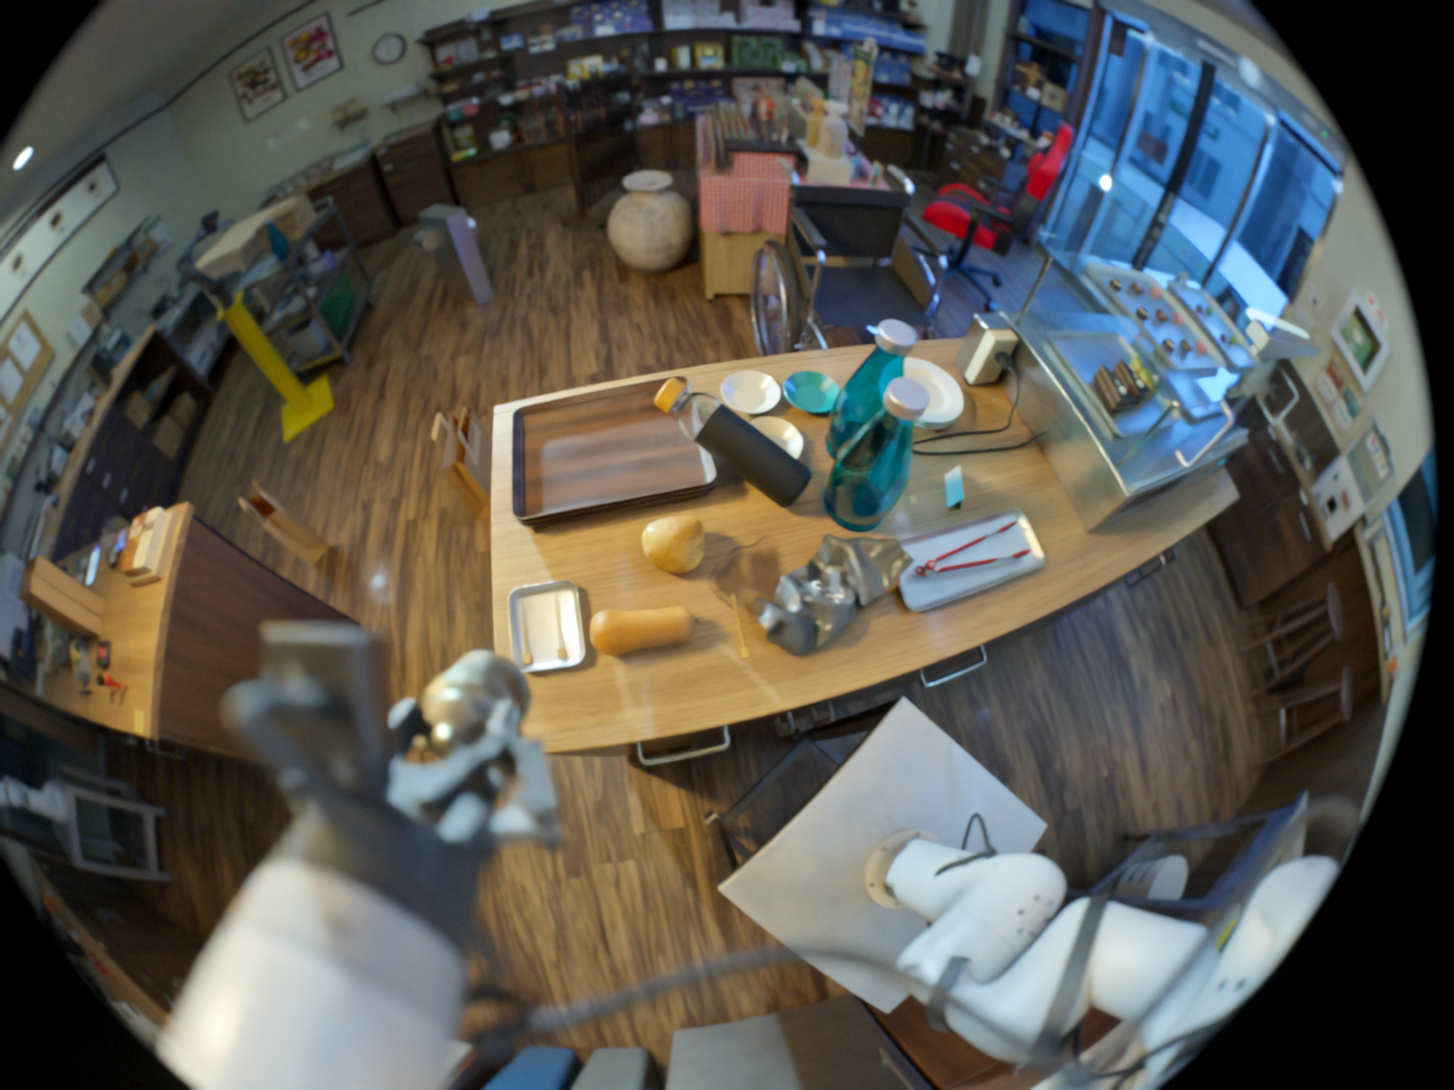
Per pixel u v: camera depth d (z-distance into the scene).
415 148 2.687
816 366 0.845
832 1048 0.543
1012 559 0.625
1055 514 0.661
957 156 2.711
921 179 3.386
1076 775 1.092
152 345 1.761
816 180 1.723
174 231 1.999
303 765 0.108
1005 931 0.209
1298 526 0.779
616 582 0.649
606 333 2.265
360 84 2.237
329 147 2.599
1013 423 0.764
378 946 0.068
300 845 0.088
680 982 0.094
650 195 2.123
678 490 0.675
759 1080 0.473
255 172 2.414
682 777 1.269
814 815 0.536
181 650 0.663
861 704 1.345
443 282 2.687
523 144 2.960
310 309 1.881
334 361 2.383
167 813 0.967
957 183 2.860
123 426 1.463
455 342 2.330
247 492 1.911
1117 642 1.314
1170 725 1.073
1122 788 1.009
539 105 2.863
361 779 0.112
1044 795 1.084
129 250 1.510
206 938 0.649
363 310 2.645
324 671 0.113
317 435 2.067
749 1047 0.633
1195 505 0.638
